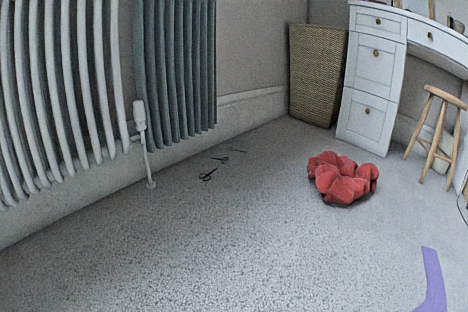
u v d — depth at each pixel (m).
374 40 0.734
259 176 0.706
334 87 1.042
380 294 0.282
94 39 0.329
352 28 0.803
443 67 0.602
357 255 0.390
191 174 0.701
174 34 0.544
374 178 0.573
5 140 0.190
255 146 0.922
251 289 0.346
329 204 0.569
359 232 0.455
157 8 0.457
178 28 0.530
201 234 0.469
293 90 1.268
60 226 0.394
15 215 0.269
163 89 0.557
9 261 0.201
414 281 0.270
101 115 0.429
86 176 0.480
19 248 0.257
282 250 0.431
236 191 0.628
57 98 0.294
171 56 0.542
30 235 0.316
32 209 0.327
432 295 0.205
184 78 0.629
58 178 0.333
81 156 0.377
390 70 0.720
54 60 0.265
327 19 1.237
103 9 0.391
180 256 0.406
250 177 0.699
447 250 0.288
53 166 0.315
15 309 0.120
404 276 0.295
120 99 0.429
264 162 0.795
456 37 0.337
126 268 0.352
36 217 0.340
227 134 0.969
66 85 0.304
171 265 0.382
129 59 0.517
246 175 0.710
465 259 0.212
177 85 0.610
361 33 0.776
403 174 0.711
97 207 0.500
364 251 0.396
